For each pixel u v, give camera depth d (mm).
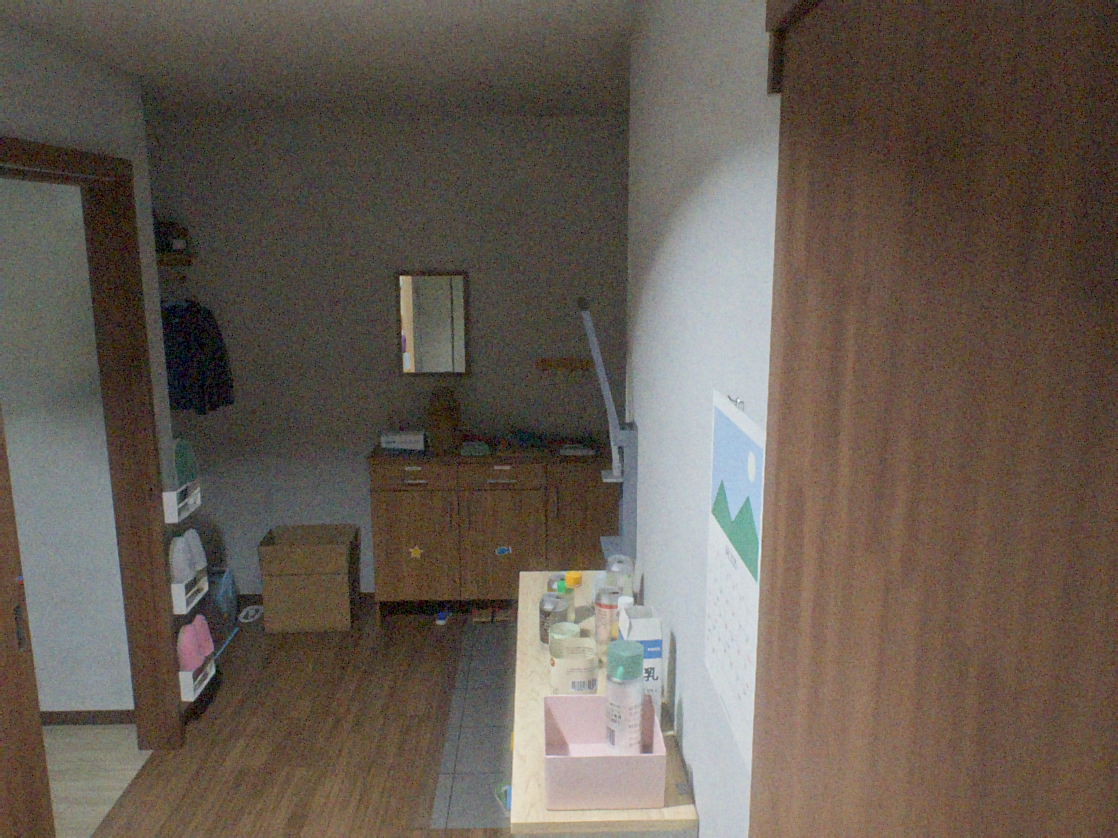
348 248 4239
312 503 4478
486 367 4371
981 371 449
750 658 1075
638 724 1591
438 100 3658
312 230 4217
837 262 659
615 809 1491
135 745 3314
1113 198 346
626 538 2345
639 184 2224
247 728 3427
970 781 464
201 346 4157
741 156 1140
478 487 4116
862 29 606
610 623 2073
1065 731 380
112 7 2159
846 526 645
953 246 477
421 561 4178
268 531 4368
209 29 2392
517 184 4205
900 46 544
